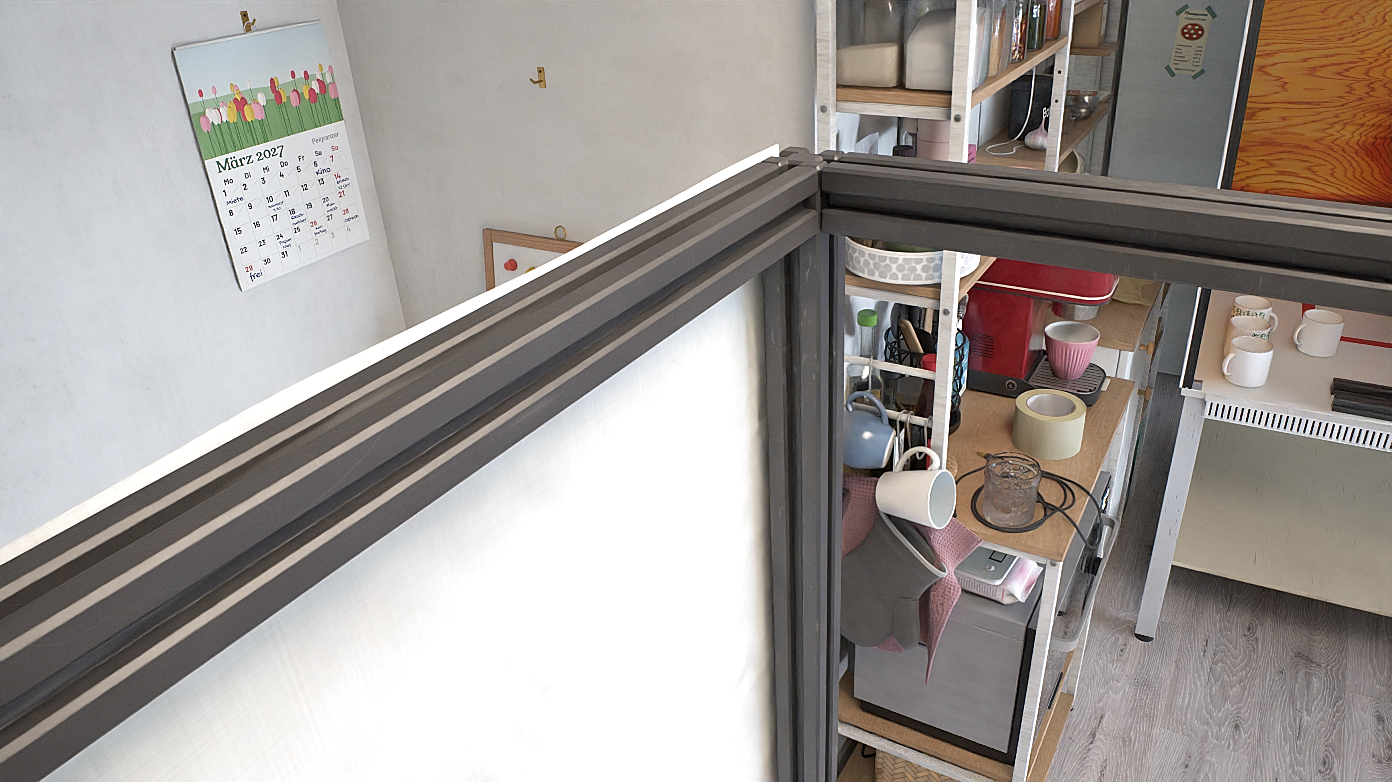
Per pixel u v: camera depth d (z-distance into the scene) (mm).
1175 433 3253
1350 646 2314
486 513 320
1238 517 2437
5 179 1314
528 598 349
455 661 324
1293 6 2427
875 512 1509
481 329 276
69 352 1444
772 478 496
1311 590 2171
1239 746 2077
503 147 1663
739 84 1367
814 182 403
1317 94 2488
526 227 1718
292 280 1771
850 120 1436
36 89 1324
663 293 333
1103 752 2095
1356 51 2399
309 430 231
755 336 465
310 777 277
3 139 1301
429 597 307
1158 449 3171
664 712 458
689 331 407
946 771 1690
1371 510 2420
